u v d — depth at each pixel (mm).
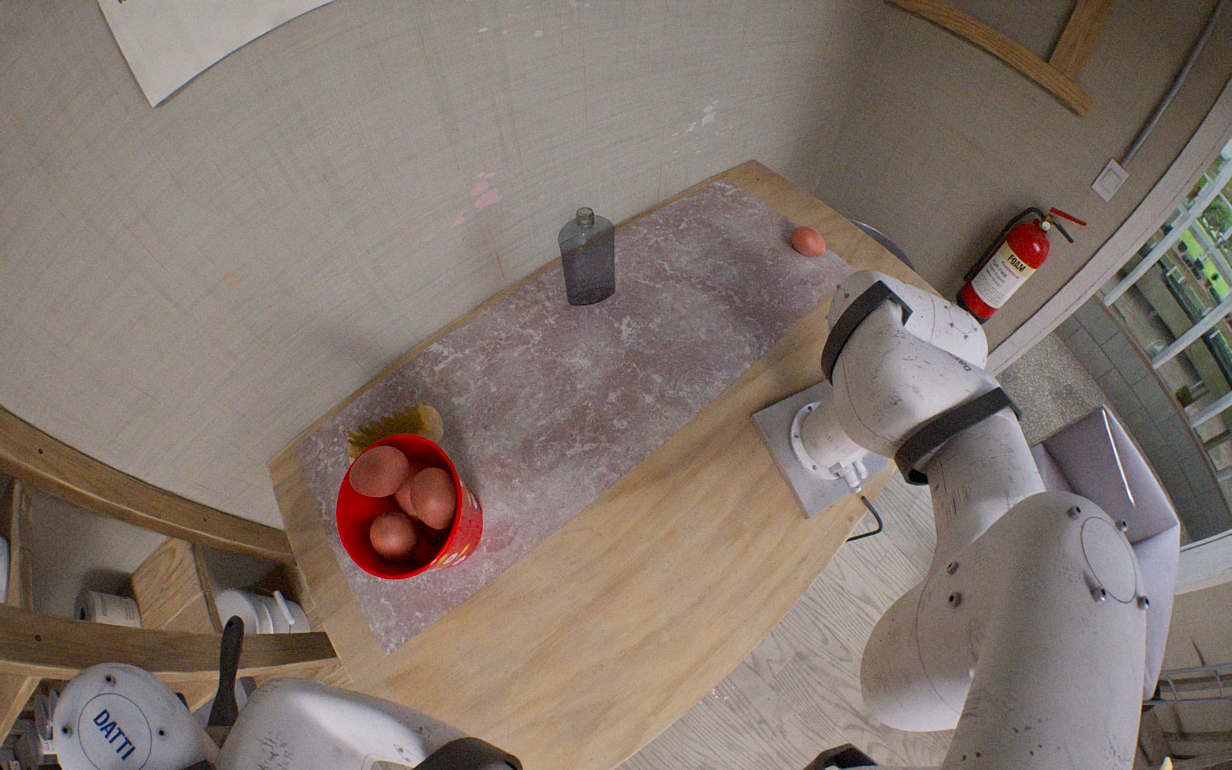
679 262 752
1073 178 592
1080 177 570
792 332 679
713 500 539
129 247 208
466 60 374
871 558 1195
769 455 570
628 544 510
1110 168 470
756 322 684
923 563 1168
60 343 166
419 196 474
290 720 101
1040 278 841
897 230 1240
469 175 506
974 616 96
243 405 451
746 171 932
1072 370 1603
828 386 607
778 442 562
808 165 1231
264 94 241
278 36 210
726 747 914
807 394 600
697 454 572
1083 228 634
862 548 1216
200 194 251
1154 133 303
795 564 492
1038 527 87
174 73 150
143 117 152
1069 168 588
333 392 585
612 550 506
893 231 1257
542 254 733
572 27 420
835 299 350
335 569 470
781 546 505
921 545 1202
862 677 161
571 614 464
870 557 1198
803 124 1001
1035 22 423
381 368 636
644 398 611
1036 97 559
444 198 505
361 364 596
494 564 489
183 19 123
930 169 991
